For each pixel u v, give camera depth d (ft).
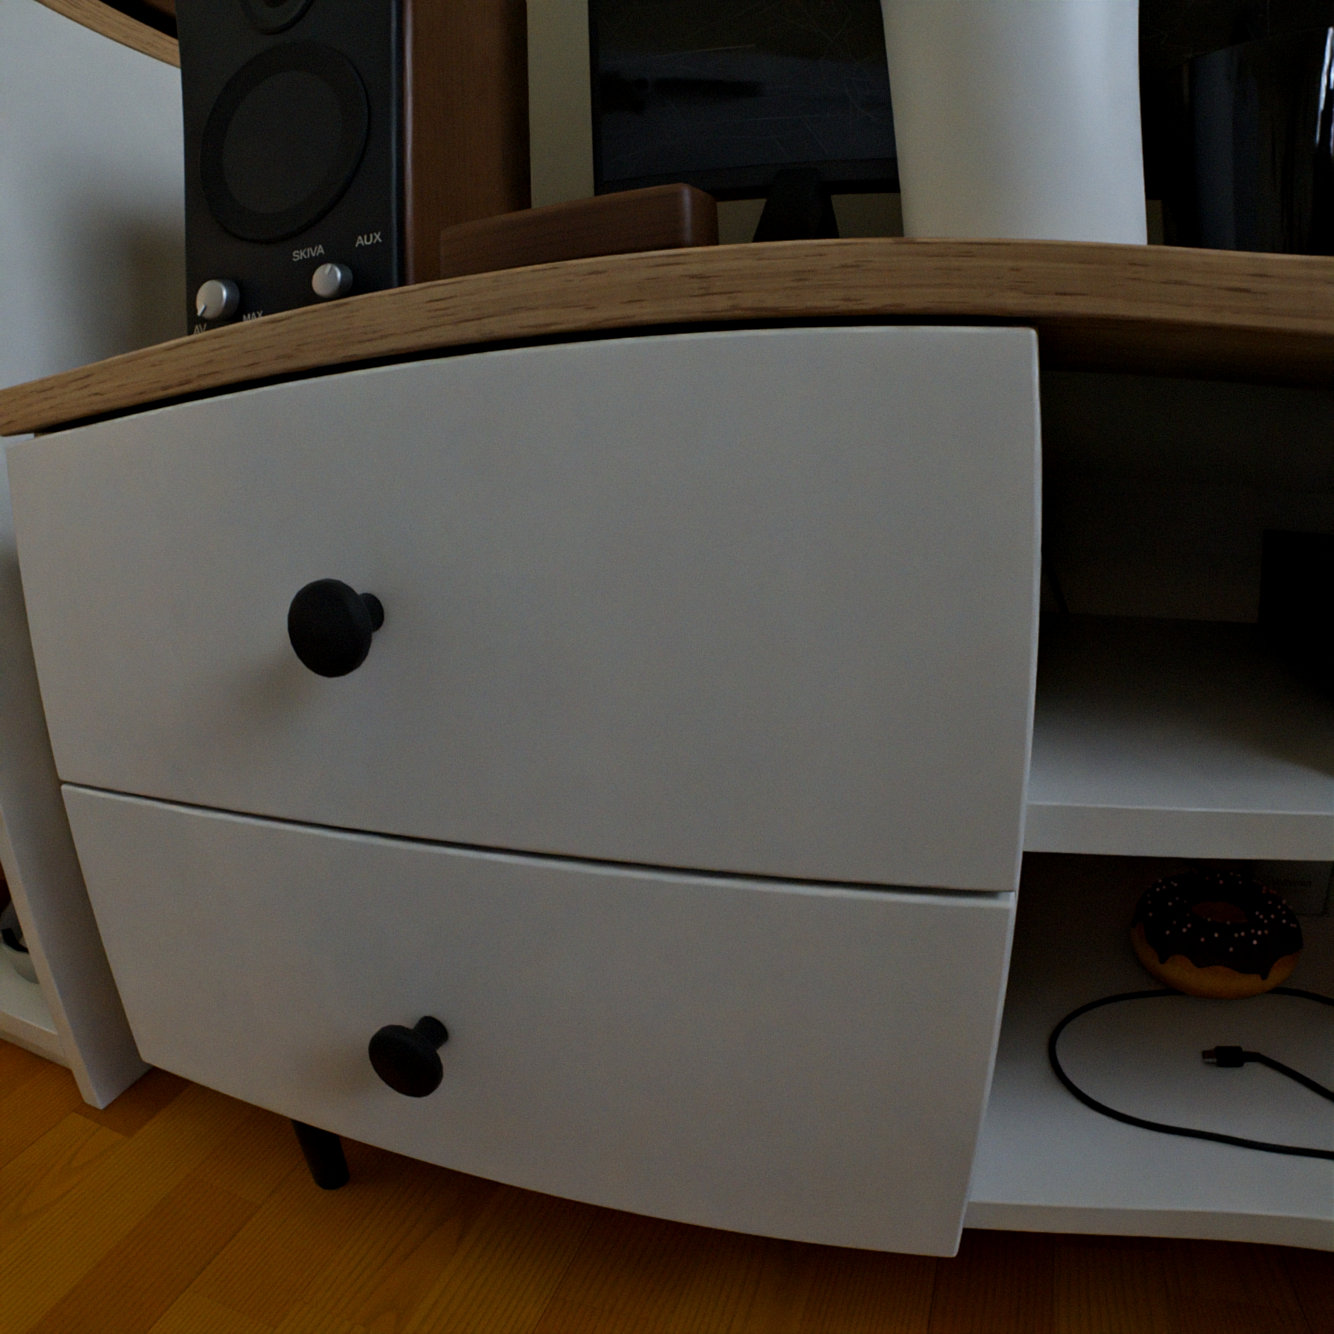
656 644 0.964
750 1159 1.119
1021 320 0.814
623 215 1.023
